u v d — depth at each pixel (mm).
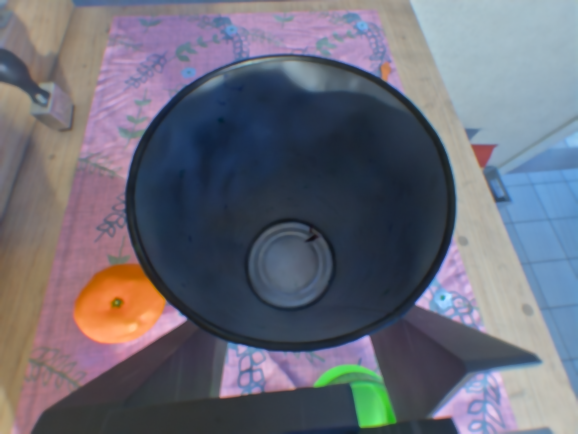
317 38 389
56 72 347
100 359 226
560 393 229
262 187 184
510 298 258
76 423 52
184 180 104
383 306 72
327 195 190
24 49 308
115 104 329
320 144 138
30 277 250
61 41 365
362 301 99
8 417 209
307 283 252
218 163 126
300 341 60
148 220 76
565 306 1089
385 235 123
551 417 222
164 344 85
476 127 888
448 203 73
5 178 274
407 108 86
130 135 313
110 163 298
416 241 87
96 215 273
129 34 378
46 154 300
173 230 94
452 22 521
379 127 103
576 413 224
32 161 296
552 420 222
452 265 267
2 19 293
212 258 138
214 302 87
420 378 80
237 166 142
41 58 330
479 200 298
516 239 1191
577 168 1349
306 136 135
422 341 76
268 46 379
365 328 60
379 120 101
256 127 123
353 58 376
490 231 284
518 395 227
